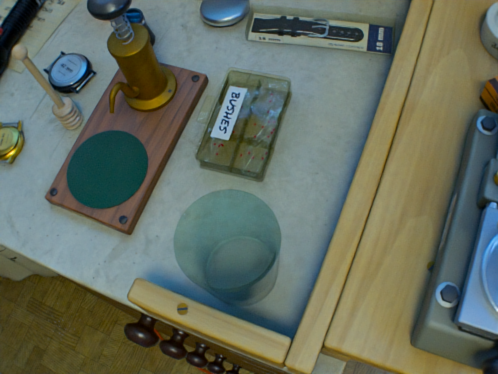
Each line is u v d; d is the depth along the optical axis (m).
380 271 0.320
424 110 0.361
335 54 0.452
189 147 0.431
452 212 0.305
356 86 0.436
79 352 1.284
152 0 0.506
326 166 0.410
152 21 0.493
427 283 0.313
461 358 0.277
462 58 0.376
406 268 0.318
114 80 0.453
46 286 1.367
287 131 0.426
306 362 0.303
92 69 0.478
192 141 0.433
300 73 0.448
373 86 0.435
